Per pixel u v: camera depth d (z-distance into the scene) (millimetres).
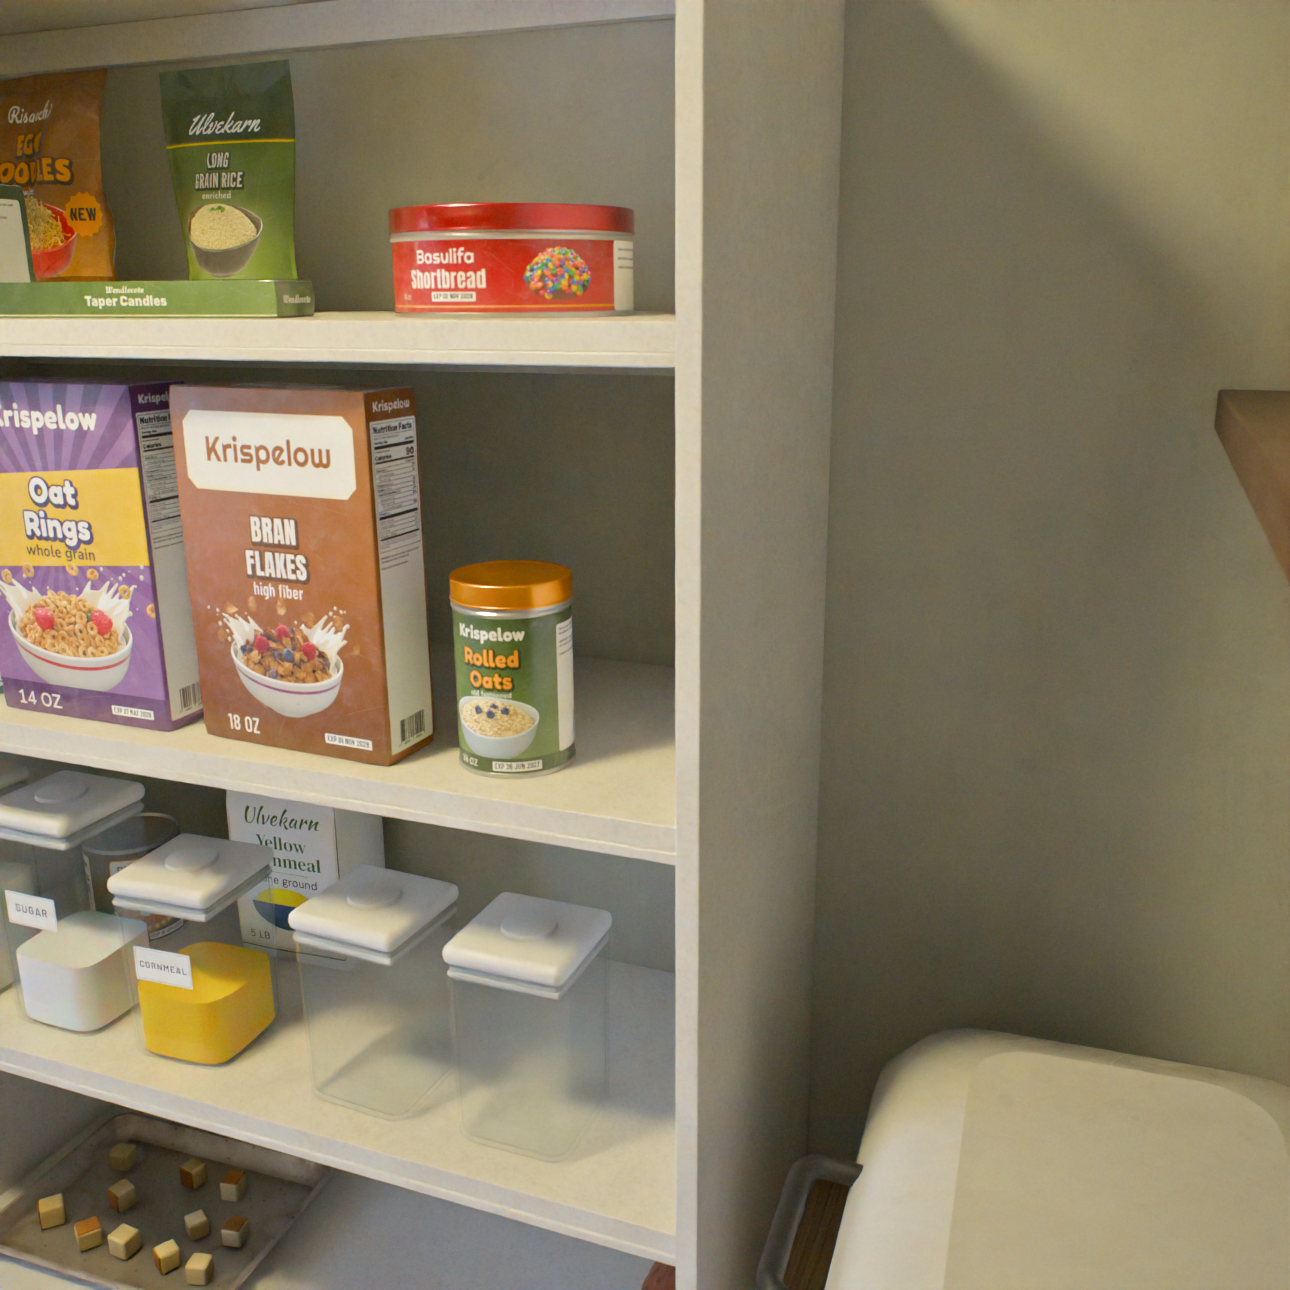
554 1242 1399
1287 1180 844
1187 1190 835
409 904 1072
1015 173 995
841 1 994
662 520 1185
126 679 1048
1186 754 1062
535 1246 1393
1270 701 1026
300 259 1257
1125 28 941
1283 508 506
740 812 937
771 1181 1160
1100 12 945
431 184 1183
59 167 1182
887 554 1113
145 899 1118
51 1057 1173
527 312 880
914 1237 806
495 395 1216
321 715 980
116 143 1302
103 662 1052
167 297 945
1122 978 1134
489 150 1153
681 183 735
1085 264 993
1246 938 1084
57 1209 1418
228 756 992
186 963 1119
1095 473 1031
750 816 966
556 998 977
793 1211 883
